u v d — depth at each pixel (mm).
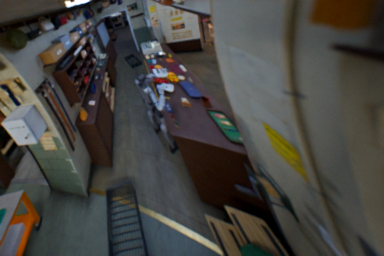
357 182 594
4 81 1441
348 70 462
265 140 882
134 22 4105
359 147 544
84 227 1876
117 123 2551
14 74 1385
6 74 1411
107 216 1748
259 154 1020
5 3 594
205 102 1559
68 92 1823
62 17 2353
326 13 376
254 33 608
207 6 800
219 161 1416
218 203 1645
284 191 993
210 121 1472
